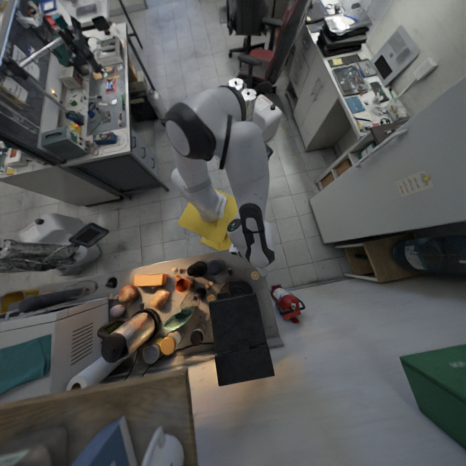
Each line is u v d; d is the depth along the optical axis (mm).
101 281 871
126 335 617
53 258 1539
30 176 1301
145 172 1597
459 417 286
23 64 1005
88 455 255
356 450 316
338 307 975
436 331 602
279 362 604
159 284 802
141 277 817
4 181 1299
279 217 1818
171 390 315
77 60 1455
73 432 308
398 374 459
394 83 1236
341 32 1211
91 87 1420
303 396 450
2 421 320
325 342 667
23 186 1399
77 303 810
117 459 267
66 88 1465
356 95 1260
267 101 1788
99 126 1301
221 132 293
